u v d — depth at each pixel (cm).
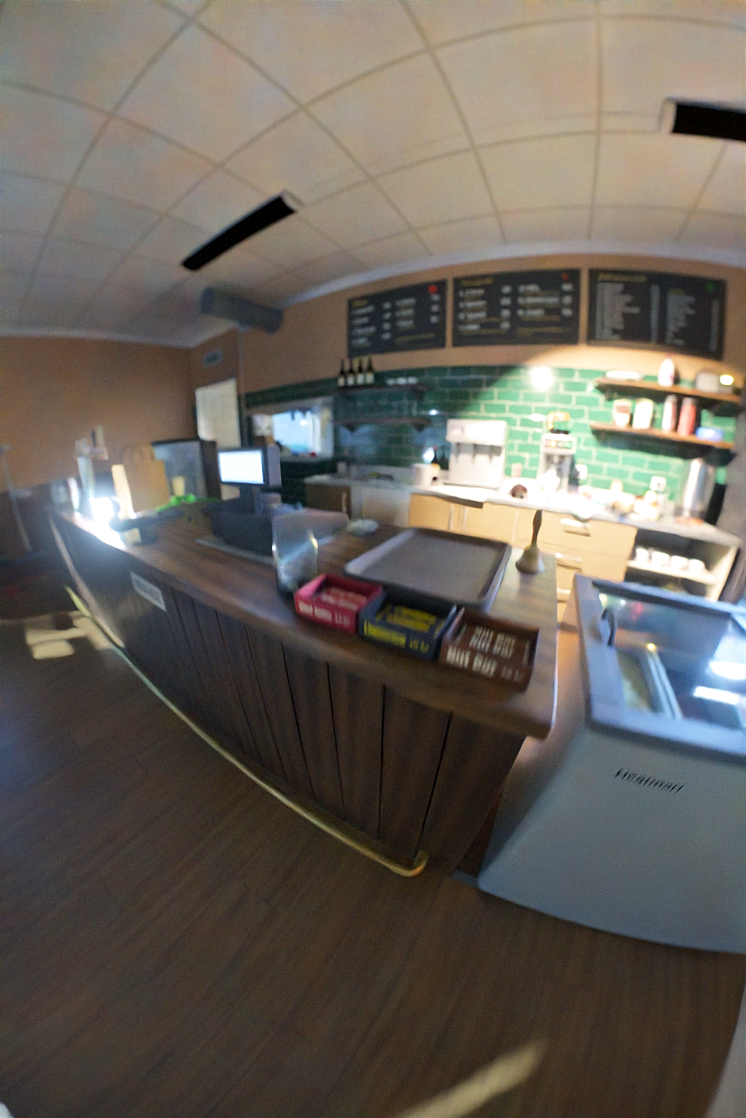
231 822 89.1
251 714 86.8
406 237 171.5
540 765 57.7
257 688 77.5
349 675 55.6
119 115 45.9
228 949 52.1
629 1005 31.2
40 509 262.8
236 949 52.6
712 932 32.9
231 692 88.5
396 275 218.4
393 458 282.7
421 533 95.3
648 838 37.1
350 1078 25.6
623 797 37.7
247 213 135.2
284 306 277.4
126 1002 31.4
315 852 82.7
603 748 37.4
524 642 44.9
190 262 172.3
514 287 180.1
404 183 117.4
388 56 43.1
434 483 244.1
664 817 34.7
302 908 65.9
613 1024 28.2
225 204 123.2
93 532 108.6
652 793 34.9
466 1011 40.0
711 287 115.0
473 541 88.7
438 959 53.3
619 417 171.3
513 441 226.8
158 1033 27.1
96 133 49.5
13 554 243.4
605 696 40.6
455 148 89.2
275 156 92.9
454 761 50.2
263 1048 30.2
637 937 45.4
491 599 53.8
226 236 150.1
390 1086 23.9
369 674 45.4
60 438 265.4
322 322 266.6
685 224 94.4
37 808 73.2
